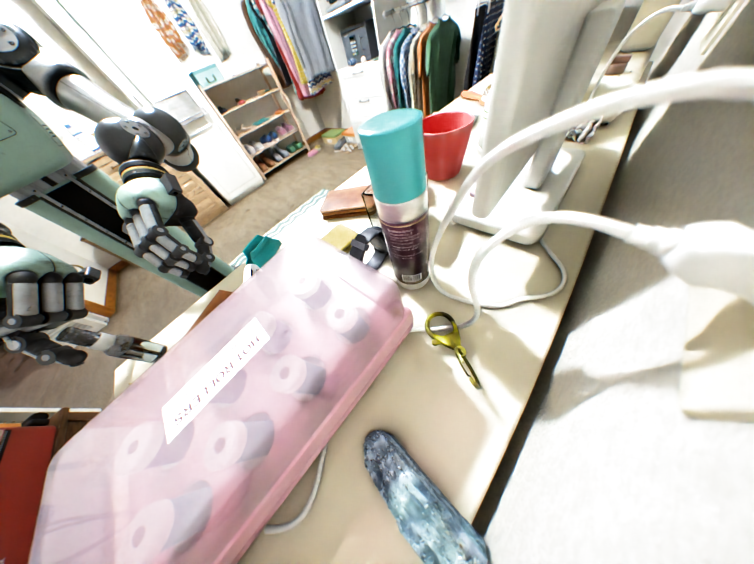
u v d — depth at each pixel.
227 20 1.942
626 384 0.103
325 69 2.132
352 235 0.339
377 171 0.135
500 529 0.130
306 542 0.150
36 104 1.420
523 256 0.256
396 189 0.142
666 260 0.066
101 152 1.515
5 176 0.435
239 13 1.978
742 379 0.057
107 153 0.279
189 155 0.466
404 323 0.188
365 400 0.202
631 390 0.099
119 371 0.302
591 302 0.194
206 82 1.877
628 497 0.073
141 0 1.524
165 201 0.277
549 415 0.156
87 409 1.060
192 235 0.319
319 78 2.228
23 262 0.206
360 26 1.590
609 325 0.146
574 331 0.196
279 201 2.164
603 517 0.077
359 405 0.200
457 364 0.202
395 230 0.175
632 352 0.111
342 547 0.144
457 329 0.210
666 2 0.339
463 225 0.312
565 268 0.226
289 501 0.167
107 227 0.691
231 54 2.078
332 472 0.173
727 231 0.058
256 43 2.179
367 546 0.142
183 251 0.269
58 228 1.743
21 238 1.537
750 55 0.144
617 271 0.177
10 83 0.410
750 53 0.145
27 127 0.428
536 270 0.240
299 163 2.718
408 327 0.205
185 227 0.316
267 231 1.853
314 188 2.143
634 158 0.302
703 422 0.065
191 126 1.841
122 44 1.344
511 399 0.174
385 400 0.198
